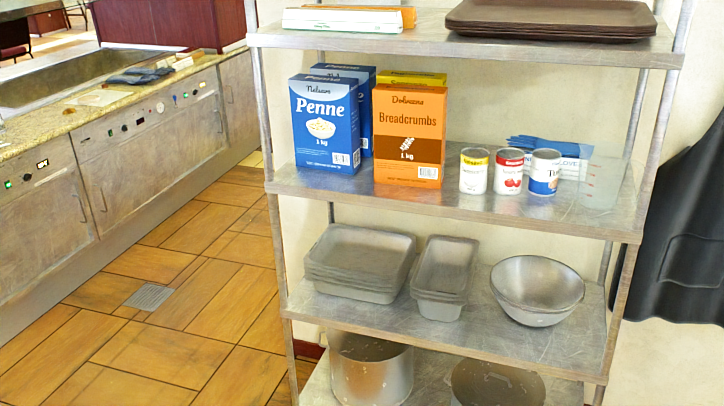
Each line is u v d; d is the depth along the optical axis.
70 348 2.686
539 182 1.484
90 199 3.045
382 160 1.563
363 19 1.375
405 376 2.004
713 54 1.534
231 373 2.515
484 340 1.681
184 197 3.924
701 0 1.488
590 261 1.928
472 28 1.282
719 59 1.535
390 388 1.974
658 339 1.977
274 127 2.102
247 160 4.601
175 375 2.513
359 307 1.833
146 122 3.386
